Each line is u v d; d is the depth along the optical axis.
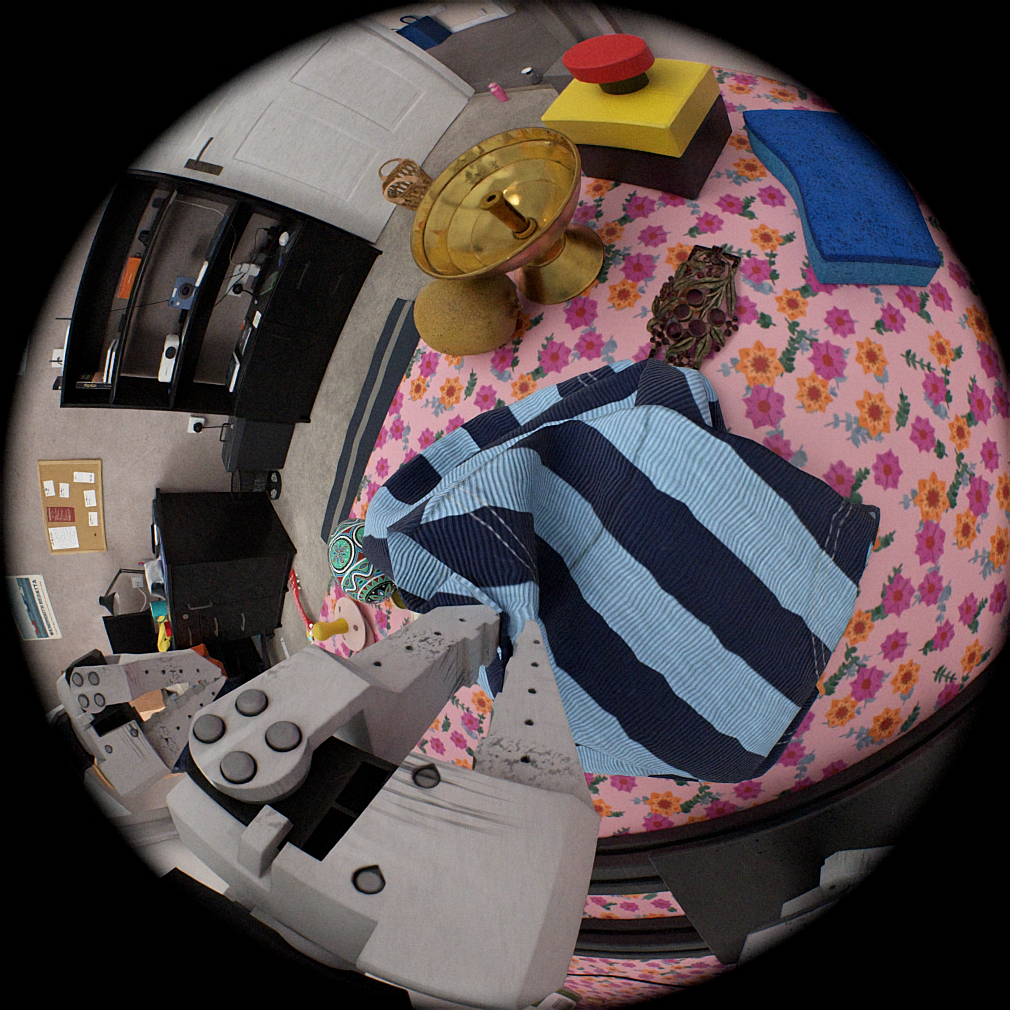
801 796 0.104
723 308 0.134
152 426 1.315
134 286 0.705
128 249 0.721
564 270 0.161
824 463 0.116
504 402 0.197
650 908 0.144
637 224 0.151
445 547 0.117
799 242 0.108
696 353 0.138
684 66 0.073
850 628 0.108
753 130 0.087
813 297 0.110
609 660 0.128
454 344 0.176
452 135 1.211
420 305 0.171
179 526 1.430
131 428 1.213
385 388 1.373
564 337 0.177
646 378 0.127
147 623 1.494
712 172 0.124
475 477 0.124
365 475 0.264
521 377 0.191
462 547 0.116
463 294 0.159
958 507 0.077
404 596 0.135
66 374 0.621
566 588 0.146
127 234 0.655
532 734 0.067
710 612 0.114
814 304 0.111
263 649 2.036
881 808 0.061
